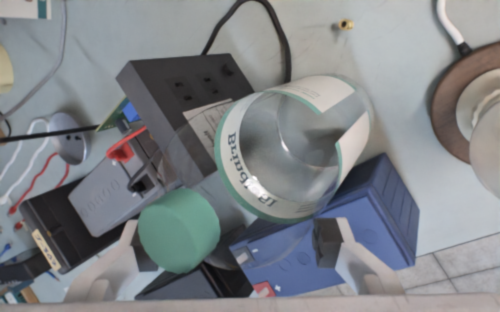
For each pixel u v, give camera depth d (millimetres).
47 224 381
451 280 1086
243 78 342
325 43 302
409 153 296
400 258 230
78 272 662
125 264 136
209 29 356
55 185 606
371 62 289
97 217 385
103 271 126
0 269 638
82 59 469
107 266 127
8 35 538
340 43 296
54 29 479
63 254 378
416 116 284
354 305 108
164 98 241
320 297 111
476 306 108
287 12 311
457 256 1054
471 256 1034
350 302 109
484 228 284
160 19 383
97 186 367
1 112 621
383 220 232
